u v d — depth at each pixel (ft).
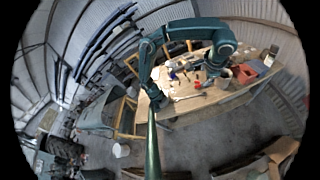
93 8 2.900
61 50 4.431
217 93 1.173
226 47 0.266
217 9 2.455
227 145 1.946
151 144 0.362
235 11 1.489
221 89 1.166
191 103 1.335
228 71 1.015
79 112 15.767
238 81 1.037
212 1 2.255
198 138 2.806
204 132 2.841
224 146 1.994
